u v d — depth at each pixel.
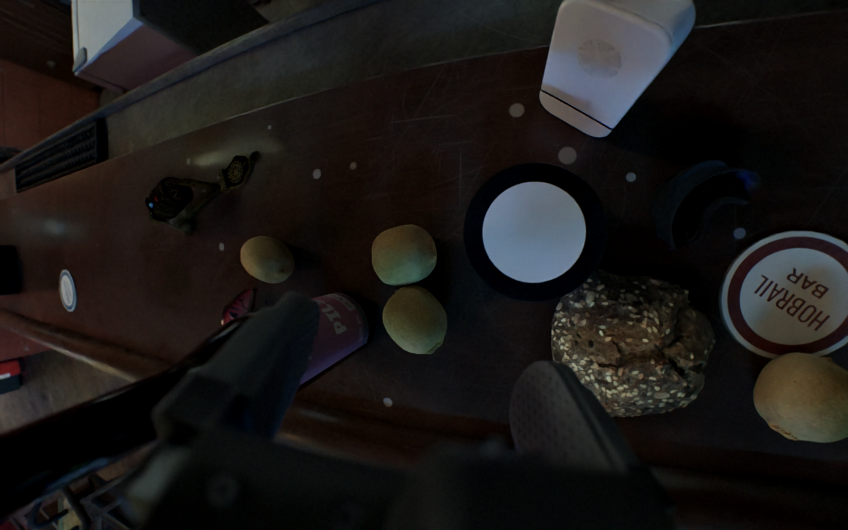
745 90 0.156
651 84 0.174
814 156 0.147
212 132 0.311
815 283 0.151
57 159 0.497
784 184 0.154
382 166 0.244
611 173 0.188
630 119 0.180
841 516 0.143
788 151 0.152
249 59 0.316
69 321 0.506
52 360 3.209
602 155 0.189
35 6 1.335
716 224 0.169
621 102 0.140
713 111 0.163
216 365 0.056
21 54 1.671
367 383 0.267
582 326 0.177
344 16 0.270
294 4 1.481
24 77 1.817
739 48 0.155
